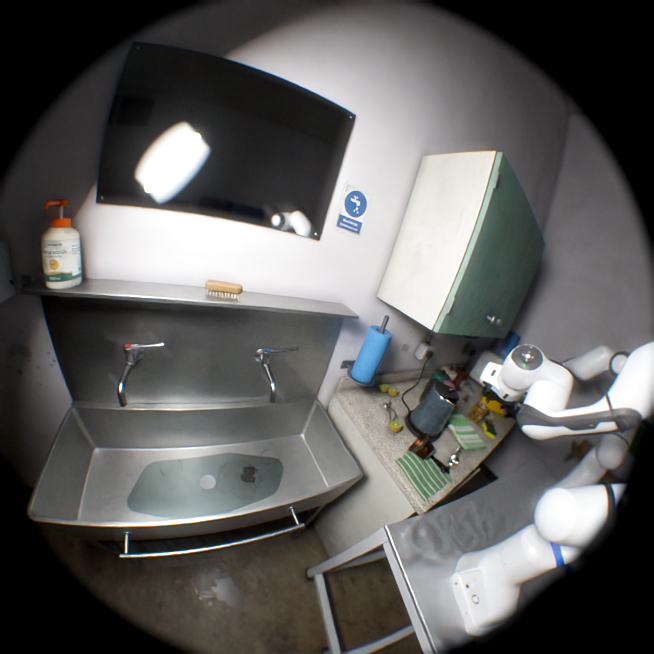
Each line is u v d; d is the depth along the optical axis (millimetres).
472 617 193
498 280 623
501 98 550
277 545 906
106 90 210
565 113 755
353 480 594
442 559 343
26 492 445
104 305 432
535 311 1403
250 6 207
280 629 501
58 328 386
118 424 559
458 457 729
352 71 382
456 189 501
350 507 803
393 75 413
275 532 456
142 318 496
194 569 658
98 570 435
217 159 402
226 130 374
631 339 689
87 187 301
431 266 596
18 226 240
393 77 417
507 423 1024
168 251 464
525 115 643
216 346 633
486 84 494
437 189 558
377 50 356
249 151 420
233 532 906
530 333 1441
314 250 628
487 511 474
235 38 253
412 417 852
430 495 553
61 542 431
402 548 374
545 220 1251
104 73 184
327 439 803
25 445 430
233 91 327
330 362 887
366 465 755
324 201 557
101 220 353
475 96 517
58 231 260
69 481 351
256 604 591
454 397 748
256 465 752
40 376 403
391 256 743
